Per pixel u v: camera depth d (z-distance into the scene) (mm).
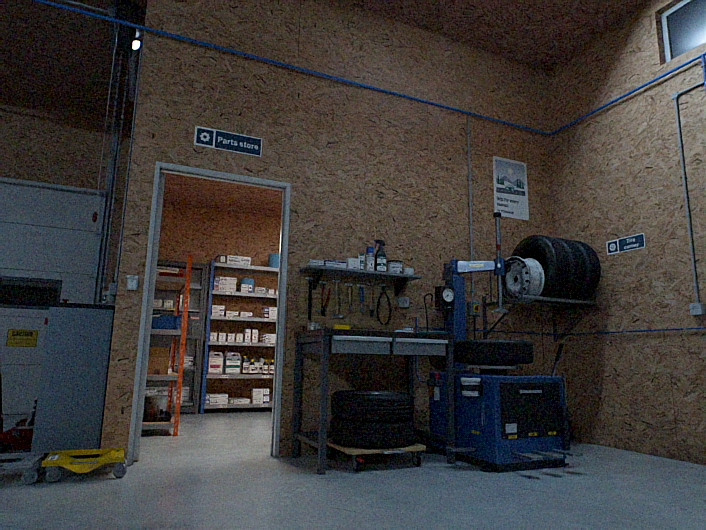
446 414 3483
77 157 6348
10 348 5691
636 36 4347
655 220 4030
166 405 5312
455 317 4129
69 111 6396
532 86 5186
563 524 2171
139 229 3386
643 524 2193
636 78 4309
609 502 2531
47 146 6227
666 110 4031
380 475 3023
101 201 6332
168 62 3653
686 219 3802
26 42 5014
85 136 6426
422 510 2334
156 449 3717
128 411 3184
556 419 3403
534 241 4302
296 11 4167
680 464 3539
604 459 3669
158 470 3040
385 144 4318
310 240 3887
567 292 4212
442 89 4681
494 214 4233
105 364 3315
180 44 3712
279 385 3606
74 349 3255
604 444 4264
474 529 2084
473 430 3393
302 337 3565
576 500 2556
